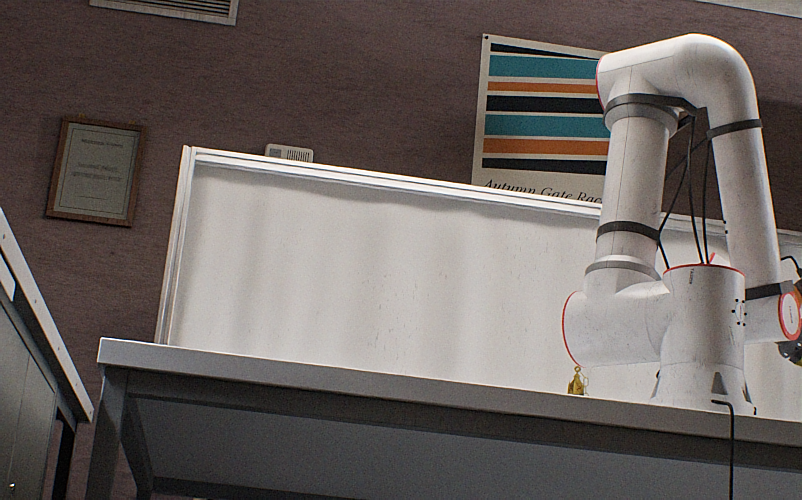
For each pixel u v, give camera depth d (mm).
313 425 1907
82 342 3293
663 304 1835
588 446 1697
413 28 3677
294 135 3534
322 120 3558
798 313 2015
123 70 3517
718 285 1809
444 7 3710
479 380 2881
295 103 3561
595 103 3689
